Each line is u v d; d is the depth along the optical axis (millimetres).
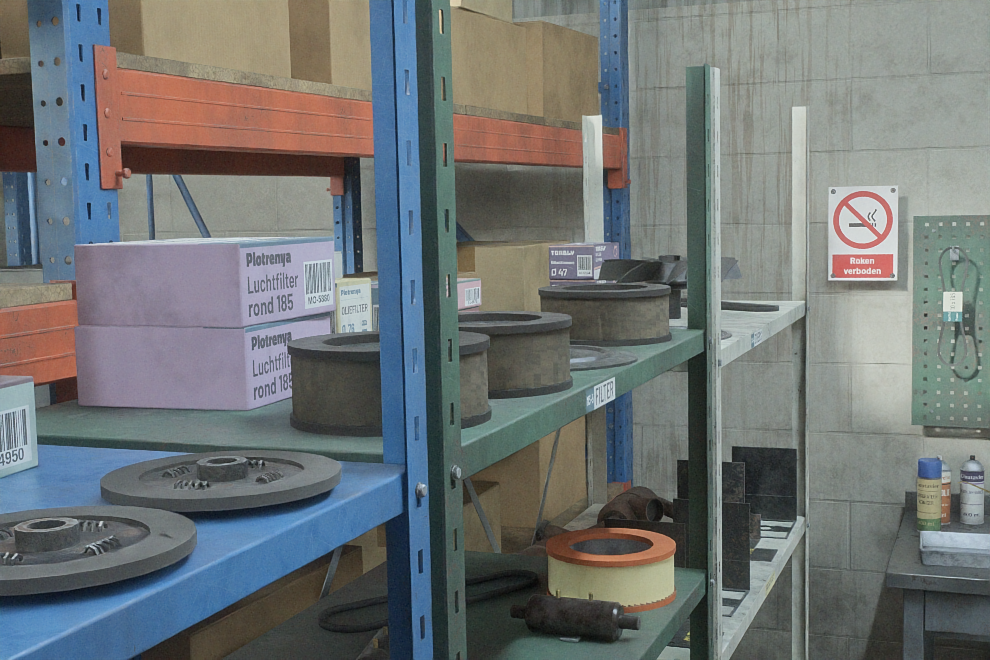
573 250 2702
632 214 4277
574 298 1758
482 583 1941
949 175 3925
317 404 1145
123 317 1307
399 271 949
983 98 3870
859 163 4012
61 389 1722
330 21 2389
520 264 3505
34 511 798
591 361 1544
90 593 681
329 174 4312
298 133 2215
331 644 1688
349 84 2464
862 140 4002
